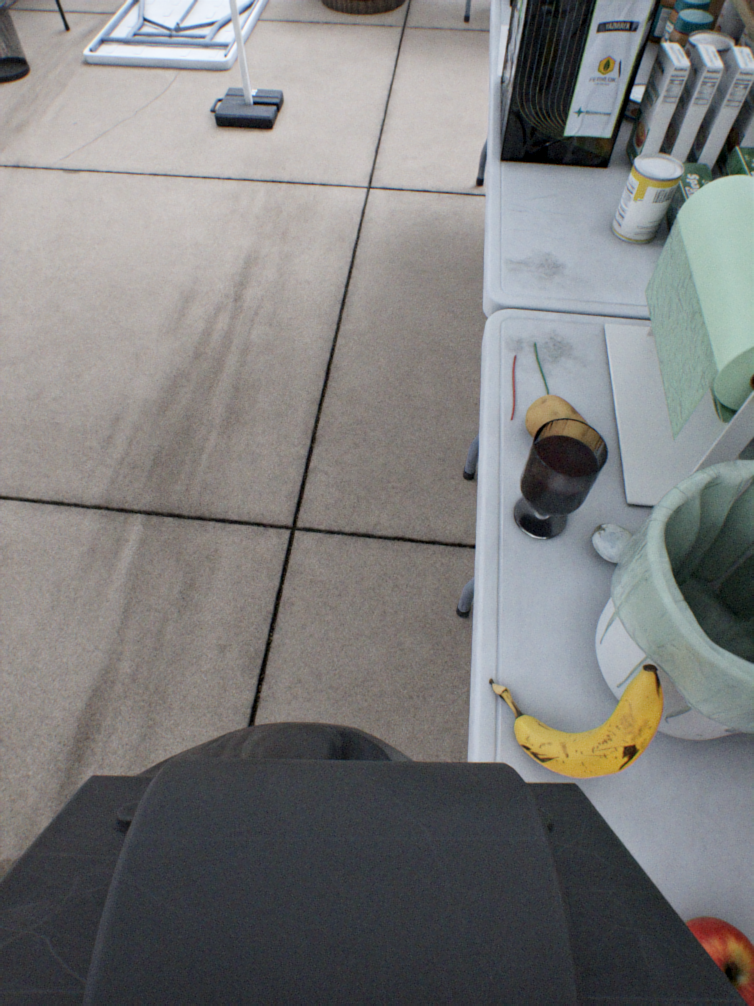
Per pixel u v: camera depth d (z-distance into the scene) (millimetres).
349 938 61
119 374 1855
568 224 1032
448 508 1591
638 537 702
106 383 1835
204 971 59
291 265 2136
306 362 1879
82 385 1831
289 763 83
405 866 66
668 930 81
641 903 86
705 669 442
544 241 1006
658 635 477
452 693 1333
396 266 2132
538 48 982
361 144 2582
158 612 1437
